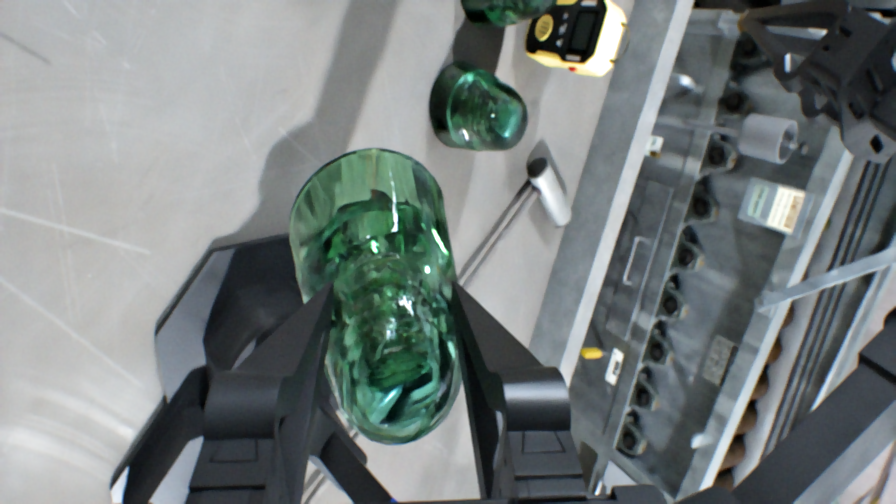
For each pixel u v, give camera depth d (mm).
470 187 658
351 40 517
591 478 1647
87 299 447
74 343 451
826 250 1866
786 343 1944
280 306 488
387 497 347
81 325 450
